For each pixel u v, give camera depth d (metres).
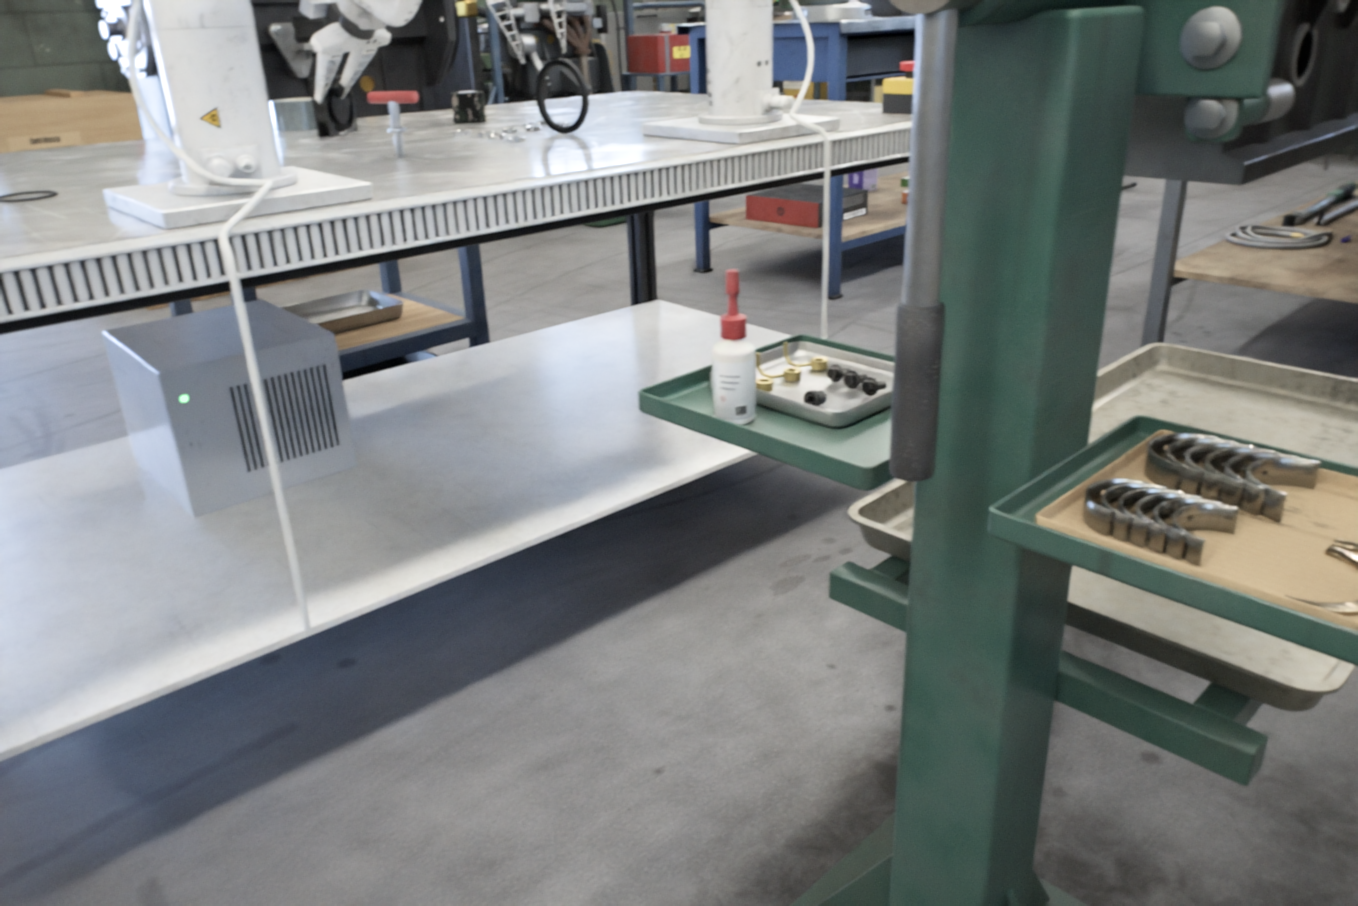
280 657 1.580
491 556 1.371
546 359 2.135
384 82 2.386
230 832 1.241
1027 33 0.596
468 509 1.498
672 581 1.750
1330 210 3.146
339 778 1.323
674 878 1.152
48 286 0.869
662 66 4.997
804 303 3.346
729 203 5.098
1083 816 1.217
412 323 2.556
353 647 1.599
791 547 1.845
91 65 5.345
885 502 1.051
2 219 1.045
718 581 1.744
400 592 1.292
